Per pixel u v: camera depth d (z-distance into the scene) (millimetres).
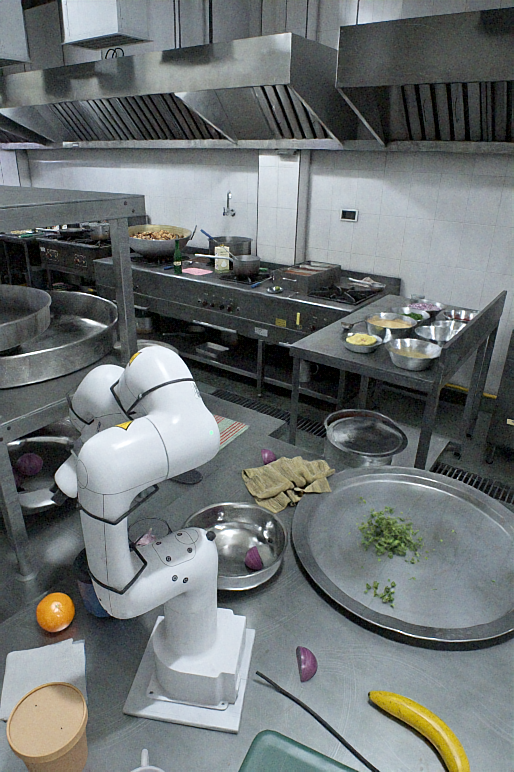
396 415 3555
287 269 3606
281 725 736
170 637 740
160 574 642
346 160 3615
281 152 3638
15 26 3342
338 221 3812
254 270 3712
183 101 3302
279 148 3674
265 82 2808
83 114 4475
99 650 845
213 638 753
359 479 1291
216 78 2981
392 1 3087
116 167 5007
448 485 1261
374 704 767
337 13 3303
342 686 794
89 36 2782
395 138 3177
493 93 2645
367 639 874
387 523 1086
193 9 3367
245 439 1568
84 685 781
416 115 2952
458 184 3231
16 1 3300
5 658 824
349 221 3760
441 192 3309
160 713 739
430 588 979
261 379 3702
